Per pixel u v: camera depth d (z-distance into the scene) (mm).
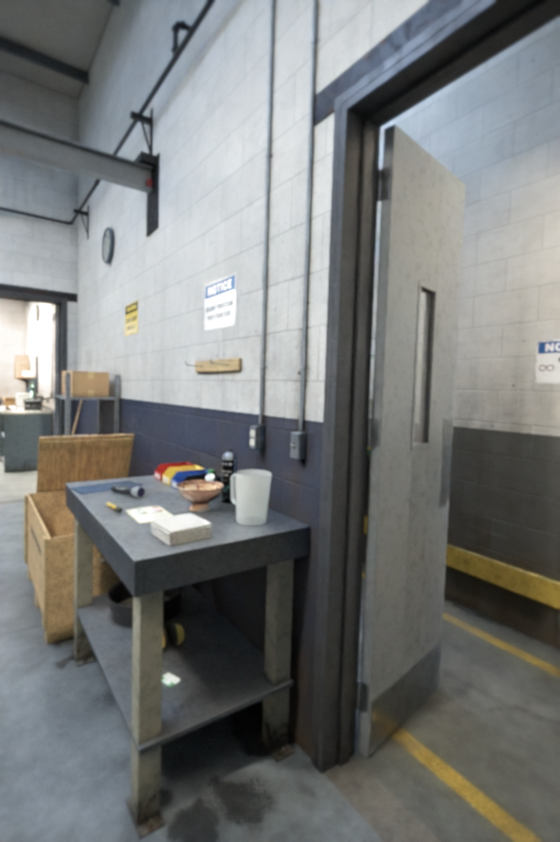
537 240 2551
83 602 2221
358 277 1556
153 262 3106
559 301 2457
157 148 3025
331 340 1555
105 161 2899
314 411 1650
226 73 2202
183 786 1551
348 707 1654
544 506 2529
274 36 1852
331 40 1559
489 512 2799
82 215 5091
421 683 1971
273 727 1690
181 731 1445
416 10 1262
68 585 2355
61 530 3339
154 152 3075
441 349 1913
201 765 1639
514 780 1616
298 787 1560
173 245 2796
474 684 2146
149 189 3053
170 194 2832
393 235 1588
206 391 2414
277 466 1854
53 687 2034
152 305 3129
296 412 1742
